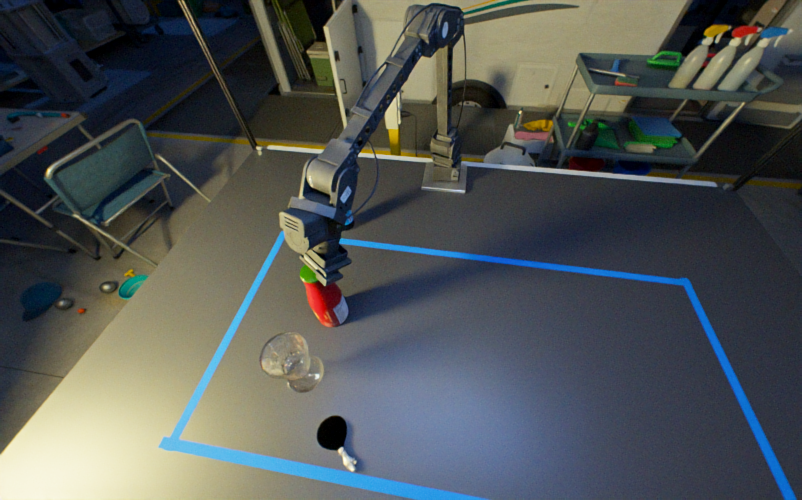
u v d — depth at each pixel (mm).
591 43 2672
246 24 5038
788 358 701
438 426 625
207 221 1002
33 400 1454
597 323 761
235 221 1001
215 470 583
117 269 1932
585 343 729
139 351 731
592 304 794
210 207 1044
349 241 940
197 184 2452
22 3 2813
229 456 597
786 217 2139
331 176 474
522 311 784
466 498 552
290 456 596
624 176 1124
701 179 2408
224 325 770
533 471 576
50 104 3351
